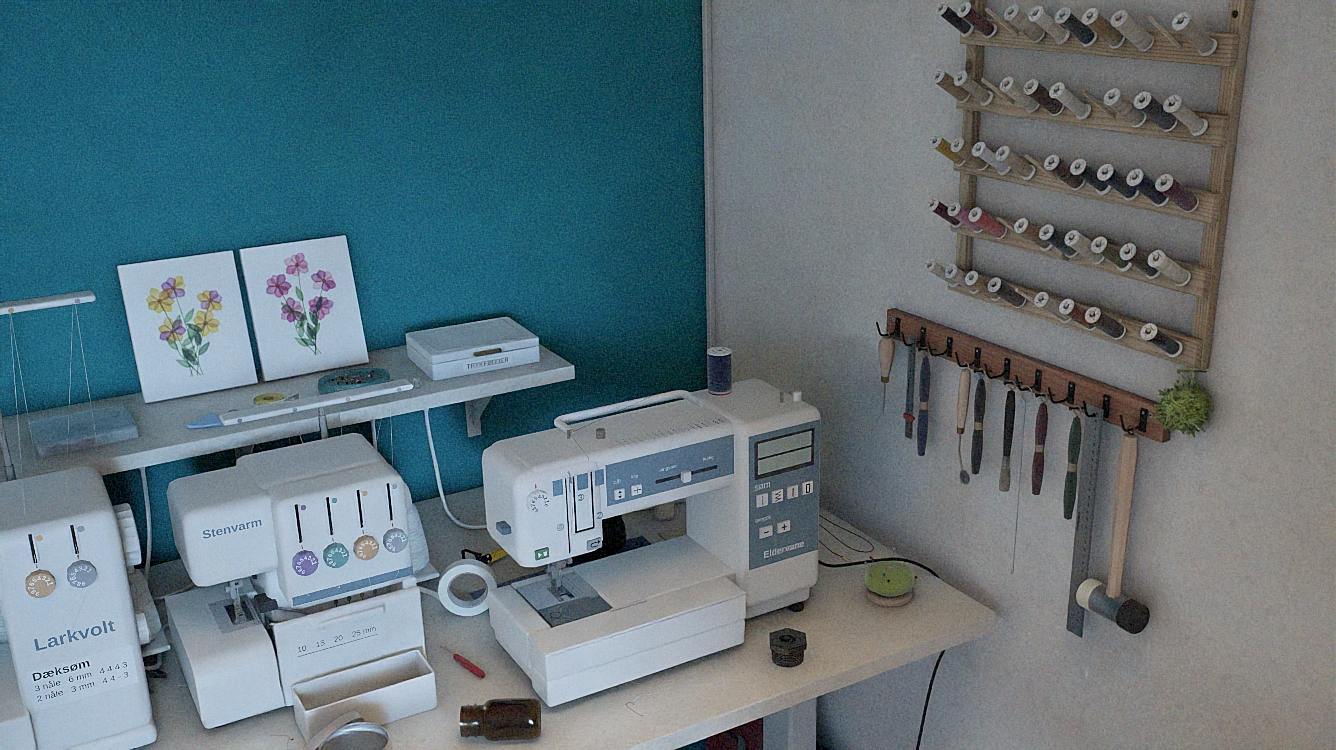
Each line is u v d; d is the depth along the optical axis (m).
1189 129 1.341
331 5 1.860
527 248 2.124
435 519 2.062
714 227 2.282
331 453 1.618
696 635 1.611
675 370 2.341
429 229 2.030
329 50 1.876
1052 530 1.671
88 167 1.758
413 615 1.591
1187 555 1.483
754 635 1.698
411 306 2.050
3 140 1.698
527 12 2.012
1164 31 1.312
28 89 1.696
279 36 1.836
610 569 1.698
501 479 1.521
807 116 1.975
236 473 1.567
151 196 1.809
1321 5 1.219
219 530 1.480
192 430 1.721
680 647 1.602
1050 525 1.672
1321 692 1.359
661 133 2.191
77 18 1.702
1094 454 1.532
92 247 1.789
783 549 1.692
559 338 2.202
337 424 1.777
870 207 1.880
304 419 1.752
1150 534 1.526
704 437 1.606
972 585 1.834
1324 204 1.254
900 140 1.793
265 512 1.503
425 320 2.069
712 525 1.720
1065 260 1.527
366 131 1.936
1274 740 1.423
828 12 1.882
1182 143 1.385
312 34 1.858
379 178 1.966
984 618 1.724
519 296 2.141
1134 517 1.543
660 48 2.145
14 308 1.448
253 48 1.823
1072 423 1.551
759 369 2.236
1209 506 1.443
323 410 1.668
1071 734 1.710
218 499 1.495
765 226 2.136
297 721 1.519
